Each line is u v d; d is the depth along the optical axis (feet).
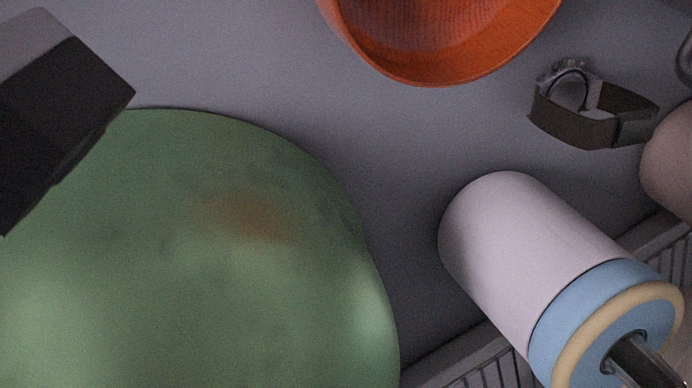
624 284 0.924
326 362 0.771
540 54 1.116
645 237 1.488
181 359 0.670
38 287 0.658
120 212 0.716
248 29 0.866
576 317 0.921
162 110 0.862
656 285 0.919
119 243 0.691
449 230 1.163
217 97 0.900
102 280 0.667
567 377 0.932
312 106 0.975
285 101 0.951
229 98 0.909
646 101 1.100
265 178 0.855
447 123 1.110
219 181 0.798
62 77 0.220
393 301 1.305
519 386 1.513
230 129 0.900
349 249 0.887
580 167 1.334
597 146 1.025
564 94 1.141
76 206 0.718
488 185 1.148
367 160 1.078
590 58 1.174
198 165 0.807
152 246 0.698
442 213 1.226
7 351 0.637
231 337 0.697
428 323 1.396
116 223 0.706
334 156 1.044
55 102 0.212
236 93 0.910
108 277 0.669
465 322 1.455
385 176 1.114
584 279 0.945
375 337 0.860
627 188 1.450
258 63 0.899
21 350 0.637
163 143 0.820
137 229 0.705
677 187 1.303
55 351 0.639
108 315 0.656
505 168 1.235
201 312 0.687
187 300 0.685
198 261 0.707
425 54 0.954
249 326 0.710
